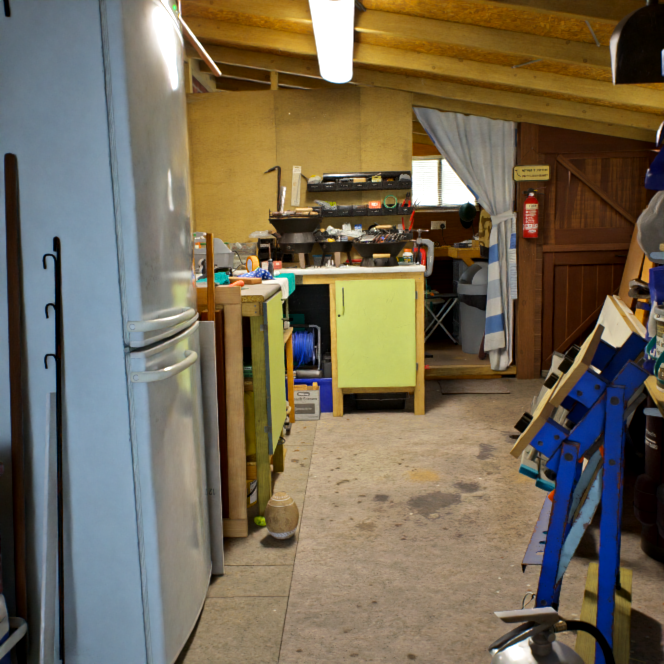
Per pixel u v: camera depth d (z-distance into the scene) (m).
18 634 1.513
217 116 4.665
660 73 2.183
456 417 4.238
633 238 4.228
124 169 1.546
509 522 2.693
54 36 1.507
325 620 2.044
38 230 1.572
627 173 5.075
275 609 2.113
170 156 1.799
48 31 1.506
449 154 5.075
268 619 2.059
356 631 1.983
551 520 1.489
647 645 1.878
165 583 1.730
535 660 1.184
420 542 2.541
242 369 2.606
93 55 1.510
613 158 5.062
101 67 1.514
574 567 2.321
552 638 1.189
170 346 1.775
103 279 1.584
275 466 3.337
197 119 4.672
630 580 1.988
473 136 5.074
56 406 1.592
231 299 2.597
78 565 1.693
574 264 5.187
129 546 1.681
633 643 1.889
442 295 6.341
